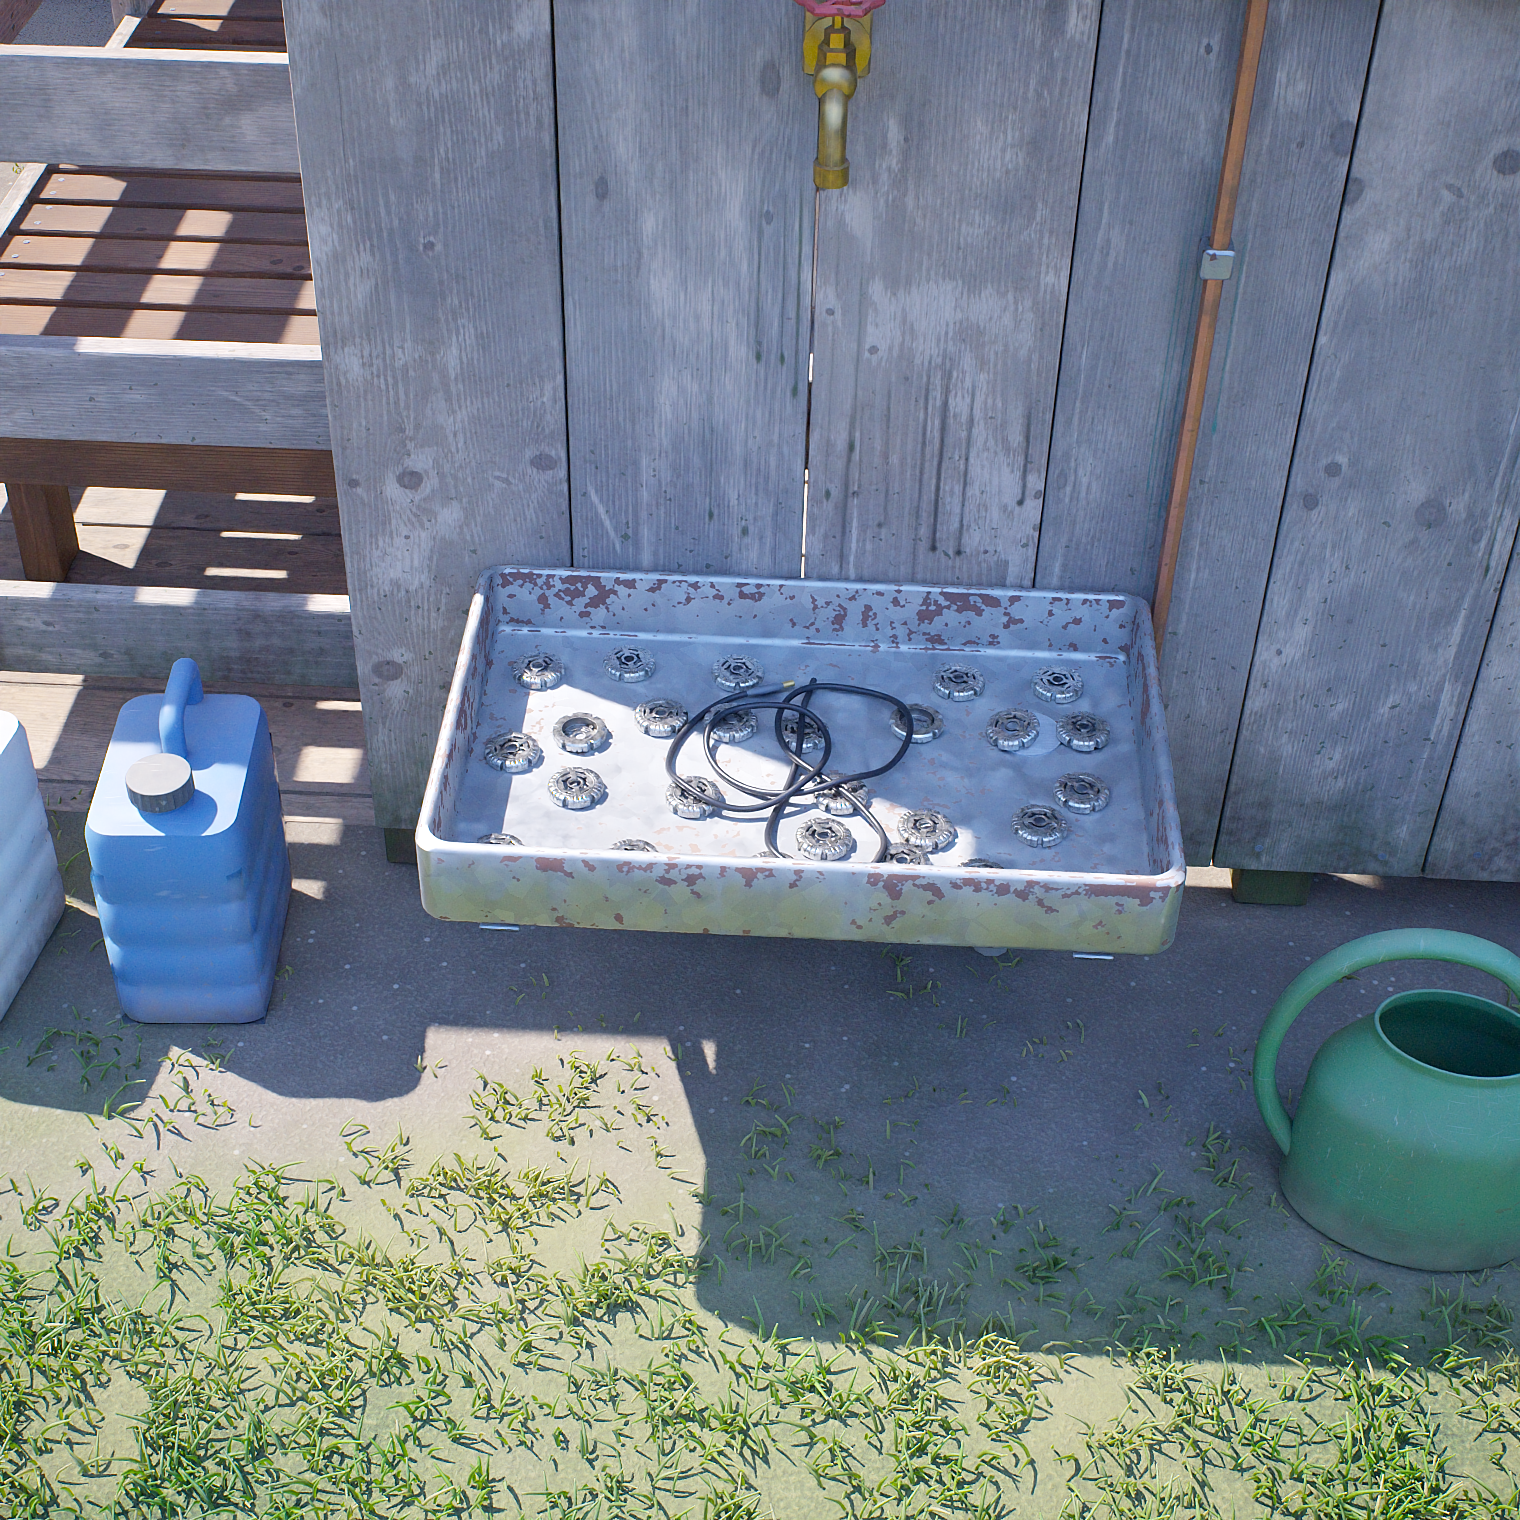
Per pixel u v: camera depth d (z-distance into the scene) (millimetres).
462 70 1663
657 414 1843
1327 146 1667
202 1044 2028
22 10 2772
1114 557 1910
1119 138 1672
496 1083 1995
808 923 1684
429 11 1635
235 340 2339
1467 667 1965
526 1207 1886
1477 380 1785
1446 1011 1853
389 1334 1799
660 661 1932
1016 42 1629
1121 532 1893
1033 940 1684
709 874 1657
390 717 2060
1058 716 1887
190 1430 1713
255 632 2201
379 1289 1822
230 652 2219
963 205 1712
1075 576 1924
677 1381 1774
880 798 1804
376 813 2136
